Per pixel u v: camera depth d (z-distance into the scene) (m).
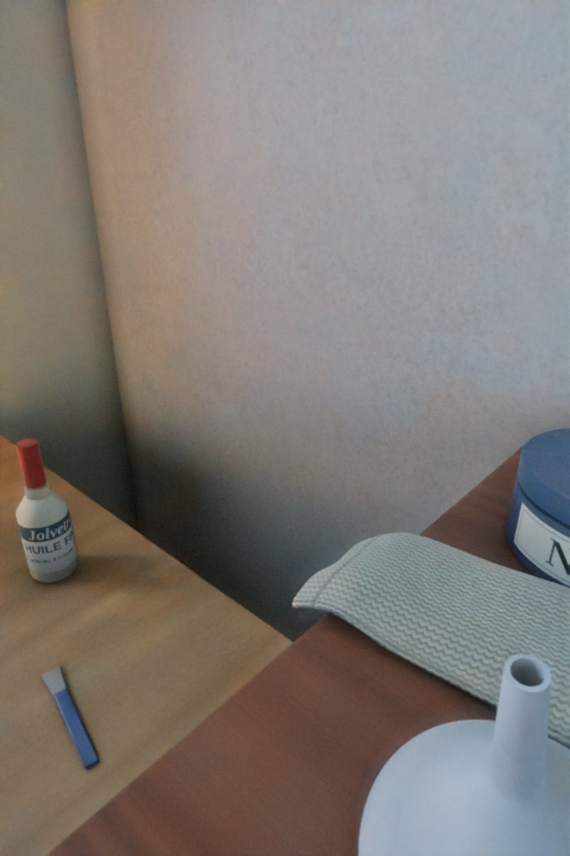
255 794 0.189
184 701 0.348
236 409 0.696
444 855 0.139
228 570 0.835
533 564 0.290
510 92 0.376
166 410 0.811
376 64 0.433
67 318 0.791
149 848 0.174
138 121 0.649
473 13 0.376
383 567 0.279
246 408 0.681
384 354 0.515
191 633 0.400
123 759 0.314
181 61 0.573
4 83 0.650
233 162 0.568
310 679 0.233
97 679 0.363
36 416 0.799
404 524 0.565
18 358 0.756
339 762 0.200
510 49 0.368
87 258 0.787
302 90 0.486
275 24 0.484
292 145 0.512
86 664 0.374
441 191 0.430
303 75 0.481
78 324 0.806
